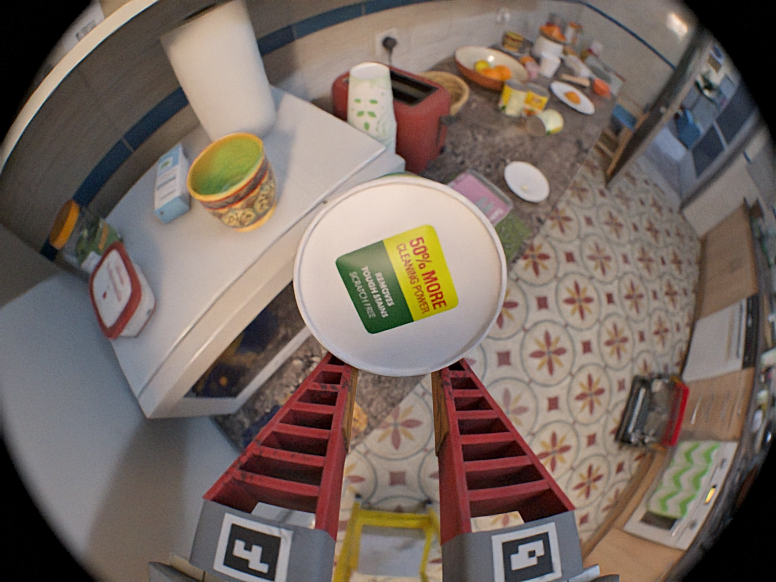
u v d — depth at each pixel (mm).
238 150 282
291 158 354
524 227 634
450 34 758
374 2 475
